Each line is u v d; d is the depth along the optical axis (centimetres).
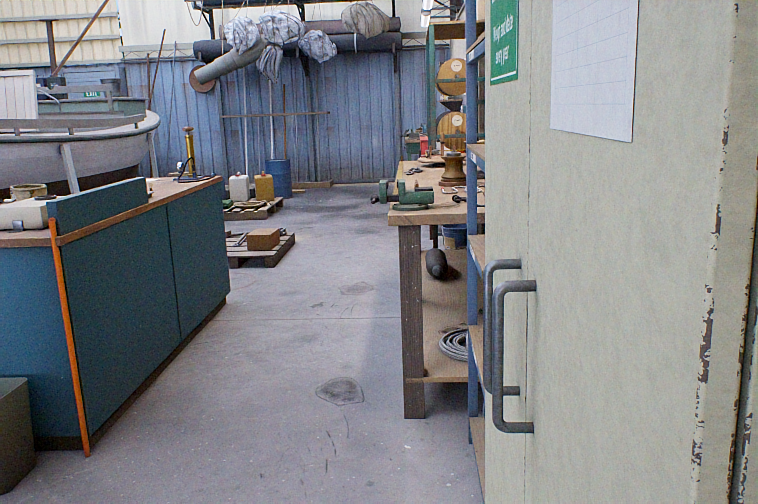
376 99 1079.5
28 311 240.4
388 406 282.9
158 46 1064.9
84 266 249.8
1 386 242.0
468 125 221.9
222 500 219.4
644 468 34.3
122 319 280.8
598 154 41.4
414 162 468.4
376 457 242.3
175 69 1087.9
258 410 284.0
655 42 31.3
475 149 196.9
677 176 29.1
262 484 227.8
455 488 220.9
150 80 1092.0
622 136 36.4
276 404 289.1
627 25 35.1
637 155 34.2
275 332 382.5
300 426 268.2
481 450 222.2
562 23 50.0
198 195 383.8
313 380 313.0
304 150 1105.7
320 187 1058.4
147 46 1066.0
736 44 24.1
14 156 598.4
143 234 304.8
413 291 257.8
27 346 243.7
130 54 1089.9
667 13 29.7
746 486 28.0
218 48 986.1
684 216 28.4
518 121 72.2
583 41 44.0
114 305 273.7
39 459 250.5
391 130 1086.4
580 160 45.9
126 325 284.5
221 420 276.2
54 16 1069.9
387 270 515.4
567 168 49.8
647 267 33.1
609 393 40.3
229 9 1063.2
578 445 48.6
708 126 25.9
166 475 235.9
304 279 498.3
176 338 343.1
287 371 325.0
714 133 25.4
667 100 30.0
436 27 487.8
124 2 1070.4
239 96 1091.4
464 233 546.8
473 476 227.5
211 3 978.4
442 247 589.4
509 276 82.3
